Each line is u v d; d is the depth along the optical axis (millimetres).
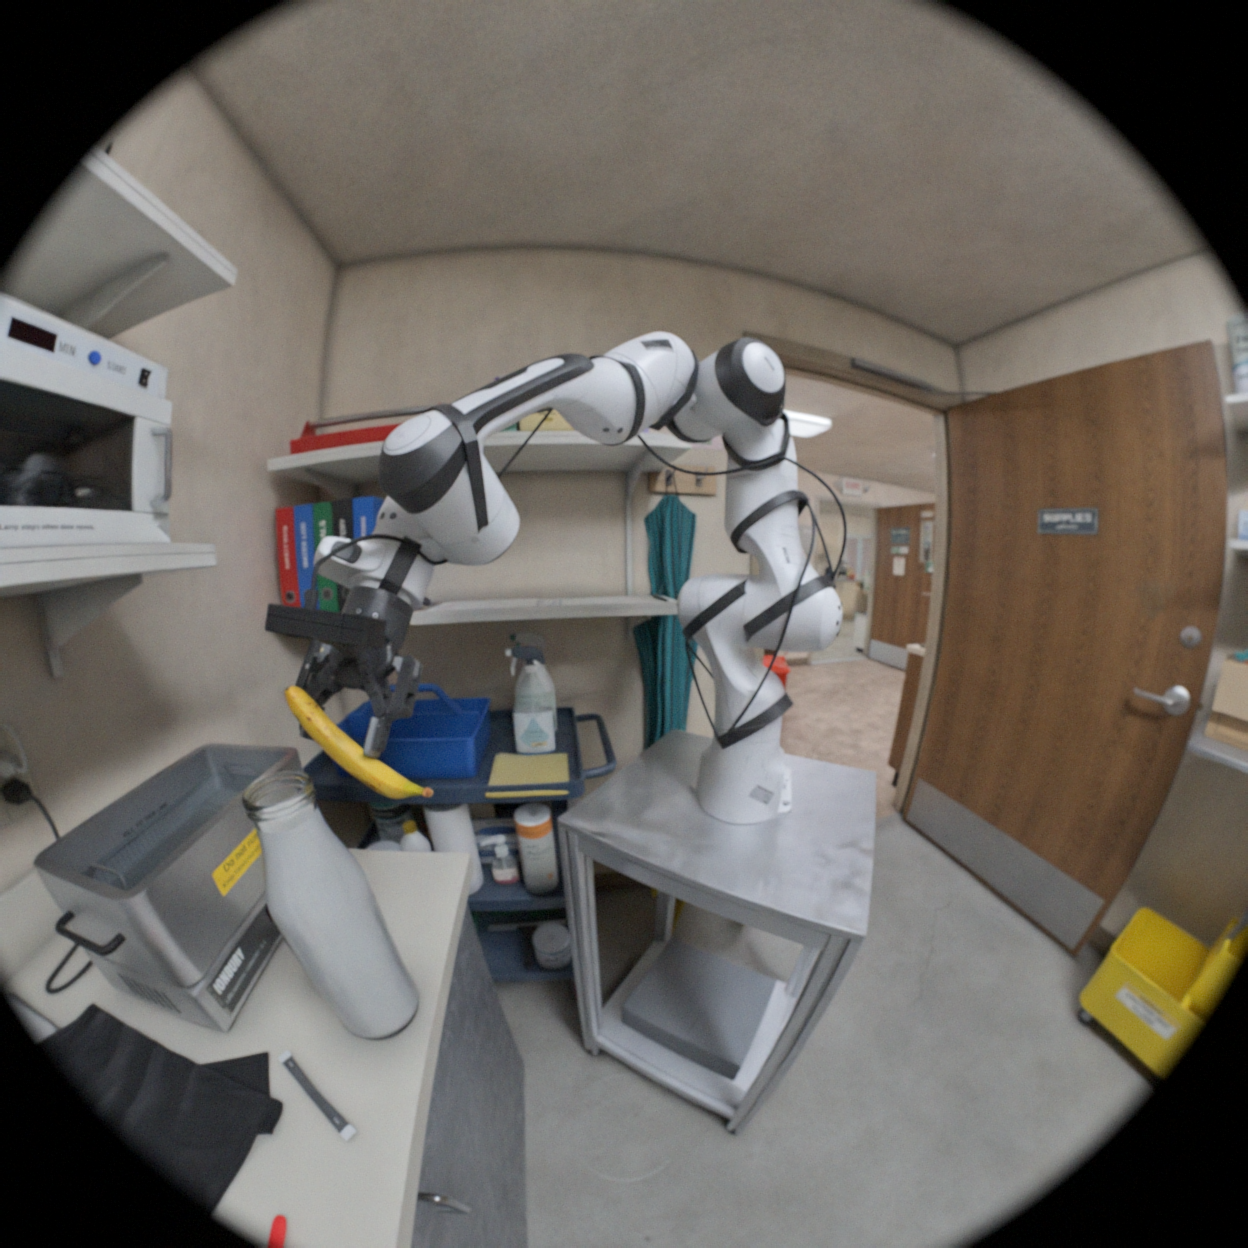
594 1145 505
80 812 255
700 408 480
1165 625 537
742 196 707
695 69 350
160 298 243
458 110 421
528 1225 307
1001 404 999
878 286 978
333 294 867
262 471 728
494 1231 191
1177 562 489
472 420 311
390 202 648
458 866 481
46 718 228
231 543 646
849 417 2349
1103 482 687
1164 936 371
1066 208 350
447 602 1076
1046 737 938
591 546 1163
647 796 655
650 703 1258
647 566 1200
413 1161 133
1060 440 805
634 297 1024
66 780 244
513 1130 424
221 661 617
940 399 1231
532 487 1104
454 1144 227
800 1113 528
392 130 430
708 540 1212
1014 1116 304
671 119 484
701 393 462
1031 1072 384
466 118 447
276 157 384
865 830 507
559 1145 502
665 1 208
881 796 1865
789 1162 414
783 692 559
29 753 194
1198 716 458
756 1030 640
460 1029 363
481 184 656
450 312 954
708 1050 607
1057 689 909
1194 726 468
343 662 347
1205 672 414
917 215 613
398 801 734
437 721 912
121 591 260
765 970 994
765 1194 352
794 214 742
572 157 599
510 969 922
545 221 828
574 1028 836
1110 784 676
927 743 1522
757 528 505
